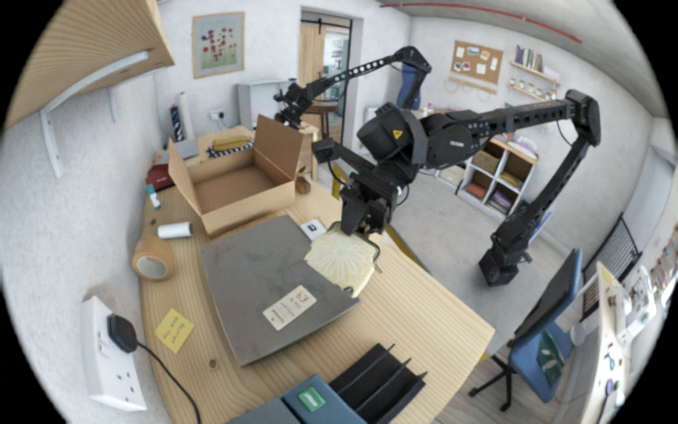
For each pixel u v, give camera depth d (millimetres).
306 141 3548
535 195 1907
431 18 2002
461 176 2378
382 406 233
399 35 2331
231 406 213
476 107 2188
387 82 2733
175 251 449
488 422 584
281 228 506
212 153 907
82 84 93
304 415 163
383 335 347
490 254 515
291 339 302
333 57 4672
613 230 926
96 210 241
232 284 370
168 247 378
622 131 590
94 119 240
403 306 396
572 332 714
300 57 2940
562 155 1454
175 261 425
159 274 370
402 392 242
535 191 1895
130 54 128
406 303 402
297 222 578
